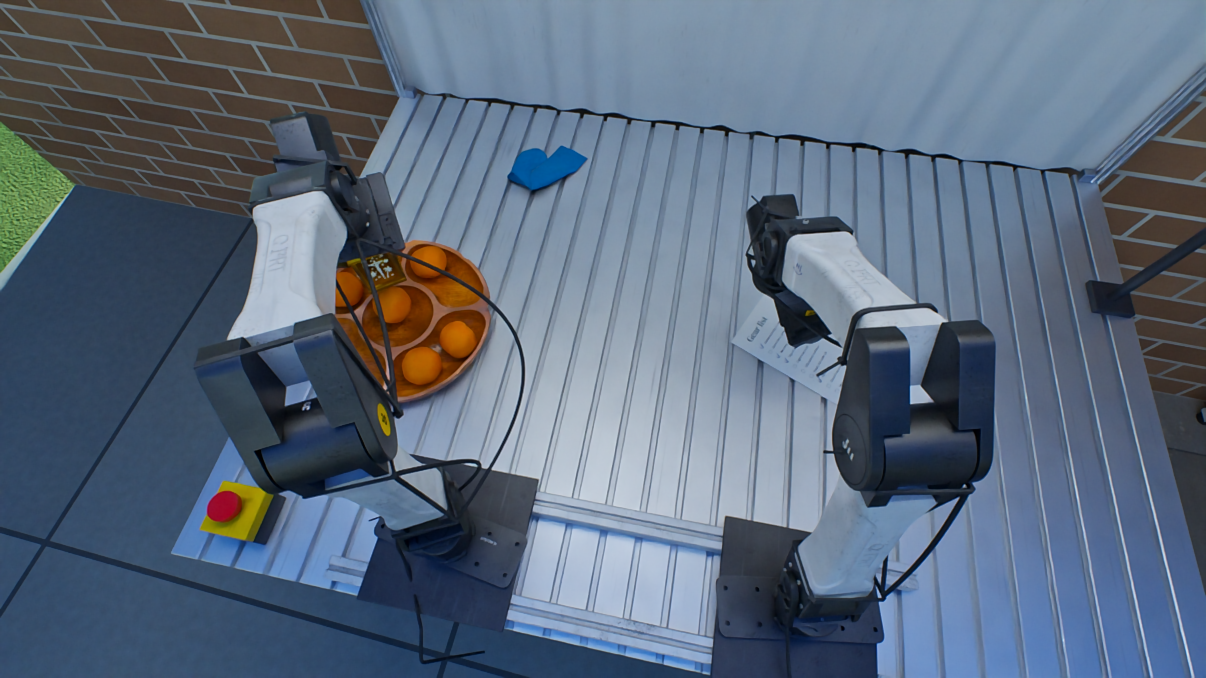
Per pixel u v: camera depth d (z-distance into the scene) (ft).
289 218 1.566
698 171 3.587
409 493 1.769
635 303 3.158
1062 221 3.350
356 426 1.322
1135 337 2.999
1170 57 2.858
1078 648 2.360
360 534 2.628
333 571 2.464
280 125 1.860
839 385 2.908
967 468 1.339
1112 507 2.630
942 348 1.357
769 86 3.428
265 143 5.525
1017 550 2.537
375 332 3.053
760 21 3.077
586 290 3.207
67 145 6.426
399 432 2.847
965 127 3.418
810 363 2.967
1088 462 2.707
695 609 2.456
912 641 2.384
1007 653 2.357
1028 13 2.787
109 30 4.683
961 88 3.202
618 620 2.354
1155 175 3.620
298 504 2.696
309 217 1.575
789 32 3.115
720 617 2.304
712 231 3.420
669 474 2.723
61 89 5.538
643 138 3.725
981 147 3.482
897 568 2.421
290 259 1.443
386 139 3.770
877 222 3.375
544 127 3.789
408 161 3.676
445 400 2.920
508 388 2.943
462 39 3.545
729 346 3.069
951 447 1.327
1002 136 3.402
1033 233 3.316
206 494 2.727
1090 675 2.316
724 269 3.247
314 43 4.294
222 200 6.687
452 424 2.860
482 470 2.630
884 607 2.445
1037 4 2.748
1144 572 2.485
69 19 4.681
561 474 2.734
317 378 1.263
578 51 3.485
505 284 3.279
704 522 2.620
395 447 1.475
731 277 3.222
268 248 1.482
